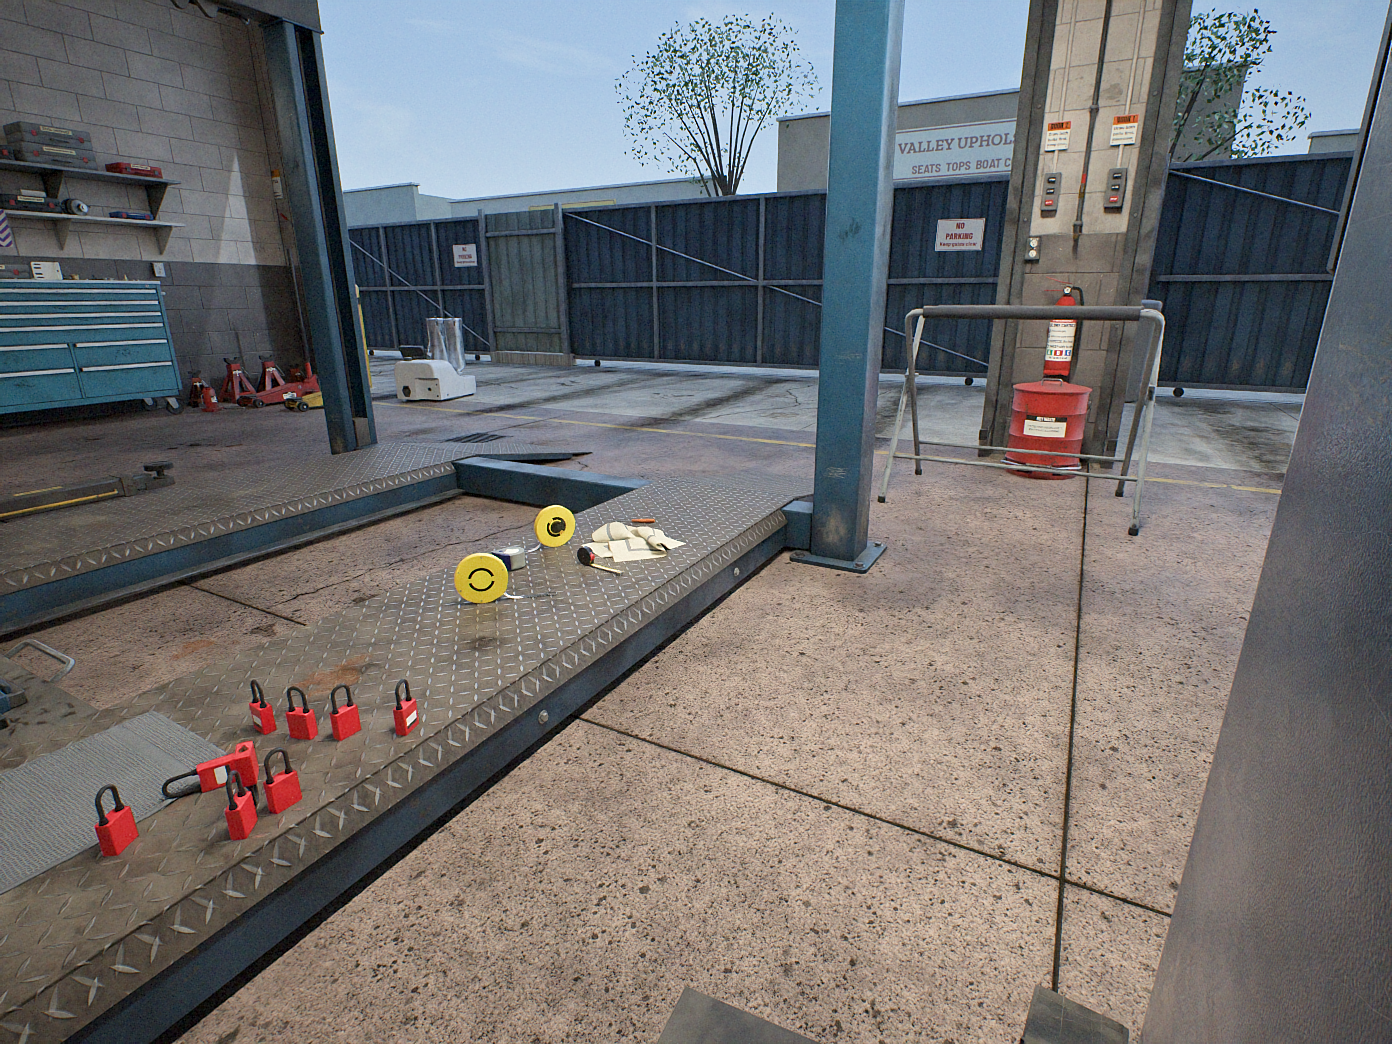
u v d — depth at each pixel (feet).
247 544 8.108
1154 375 9.458
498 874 3.692
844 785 4.369
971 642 6.187
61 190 17.290
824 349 7.460
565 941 3.304
